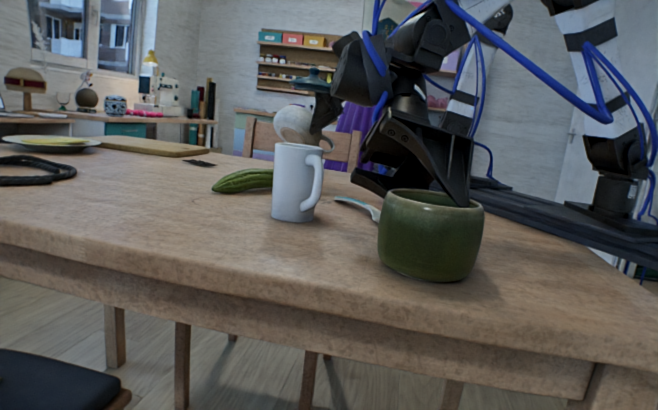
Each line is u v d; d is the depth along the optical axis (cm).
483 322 32.2
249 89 430.7
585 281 43.4
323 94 93.0
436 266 36.1
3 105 208.7
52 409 52.9
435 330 33.0
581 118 360.2
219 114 441.6
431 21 46.9
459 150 44.0
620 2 318.5
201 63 434.6
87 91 257.3
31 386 56.5
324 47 395.5
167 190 62.1
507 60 381.7
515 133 392.7
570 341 31.2
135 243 38.1
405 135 41.2
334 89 49.6
